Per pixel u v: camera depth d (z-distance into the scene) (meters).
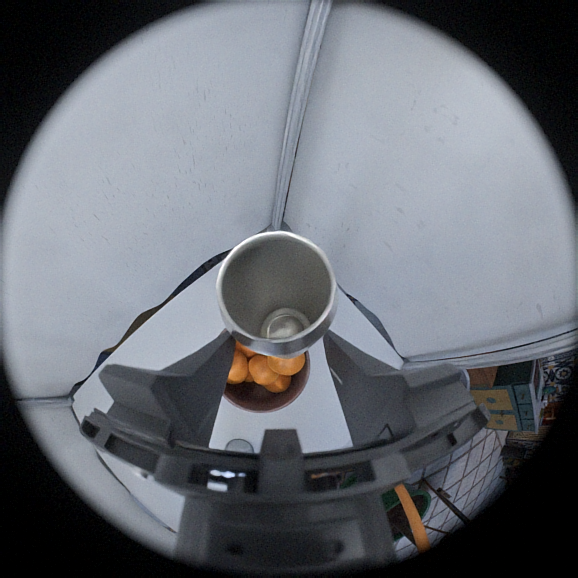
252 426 0.374
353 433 0.074
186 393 0.059
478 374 0.904
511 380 0.676
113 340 0.356
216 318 0.455
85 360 0.294
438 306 0.312
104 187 0.147
